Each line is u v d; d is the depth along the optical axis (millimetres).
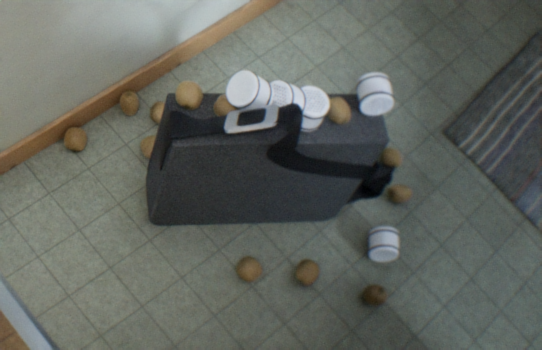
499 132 1810
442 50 1951
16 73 1486
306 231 1666
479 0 2054
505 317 1552
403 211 1695
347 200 1602
